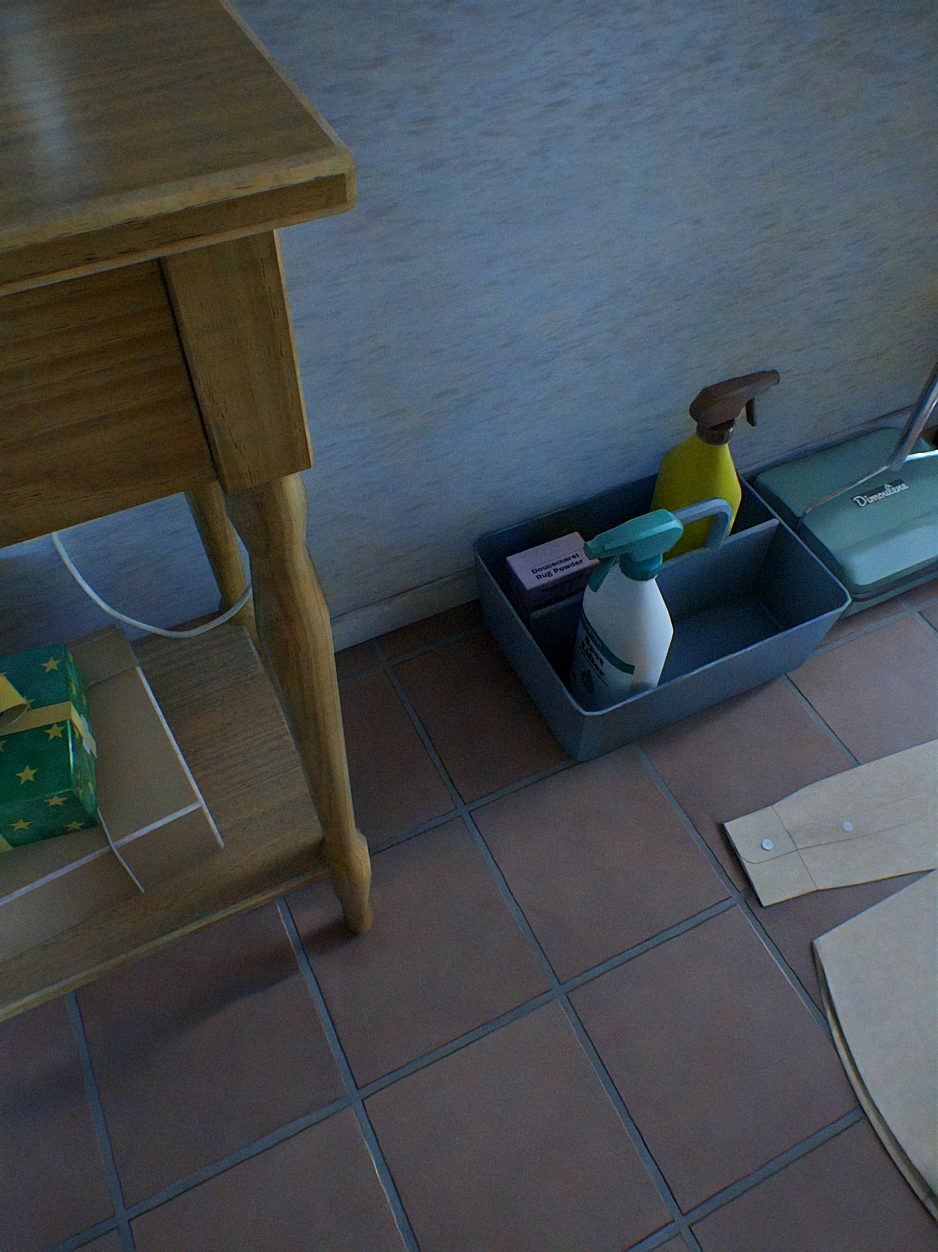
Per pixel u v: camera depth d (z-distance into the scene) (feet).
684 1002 2.880
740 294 3.229
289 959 2.942
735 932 3.011
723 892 3.089
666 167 2.694
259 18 1.948
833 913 3.052
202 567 3.031
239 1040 2.799
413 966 2.934
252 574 1.598
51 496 1.251
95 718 2.475
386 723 3.456
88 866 2.264
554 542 3.432
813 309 3.468
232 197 0.965
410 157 2.322
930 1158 2.623
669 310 3.130
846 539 3.698
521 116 2.375
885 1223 2.543
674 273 3.016
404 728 3.444
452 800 3.274
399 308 2.637
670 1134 2.664
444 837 3.192
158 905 2.462
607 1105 2.707
